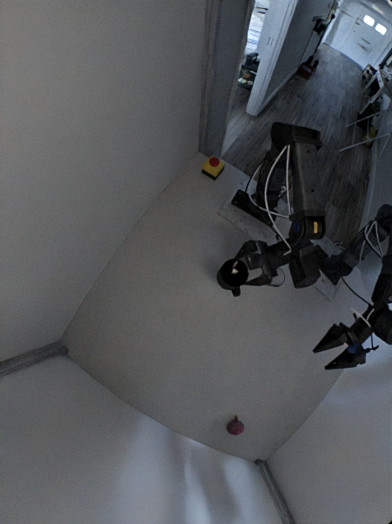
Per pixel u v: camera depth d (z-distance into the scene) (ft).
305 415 2.202
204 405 2.260
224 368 2.329
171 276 2.471
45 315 1.720
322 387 2.261
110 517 0.496
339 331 1.289
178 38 0.805
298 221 1.291
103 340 2.367
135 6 0.393
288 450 1.941
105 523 0.409
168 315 2.413
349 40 5.230
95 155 1.164
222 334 2.384
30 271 1.221
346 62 6.872
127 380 2.301
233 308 2.424
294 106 5.657
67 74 0.545
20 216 0.892
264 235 2.498
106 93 0.841
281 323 2.396
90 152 1.104
